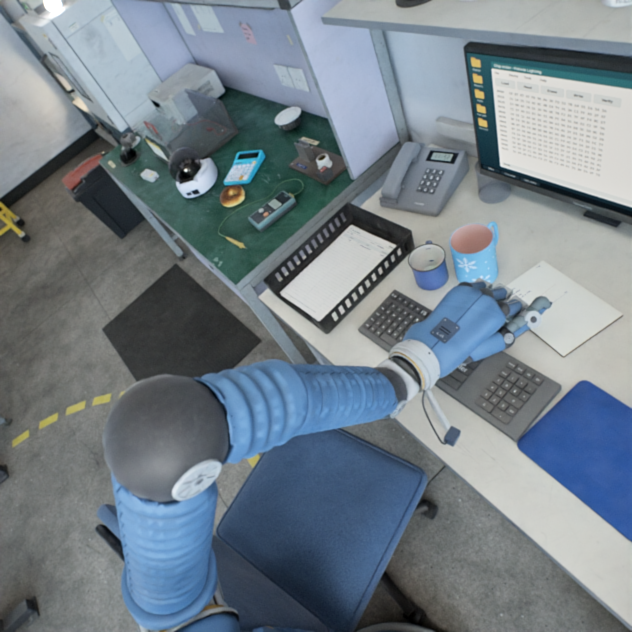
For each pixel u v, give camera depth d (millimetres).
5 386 2921
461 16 843
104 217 3268
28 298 3453
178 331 2591
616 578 718
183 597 586
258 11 1663
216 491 496
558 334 971
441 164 1335
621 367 893
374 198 1452
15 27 3790
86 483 2218
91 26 2242
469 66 978
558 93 864
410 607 1374
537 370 951
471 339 773
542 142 971
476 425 934
